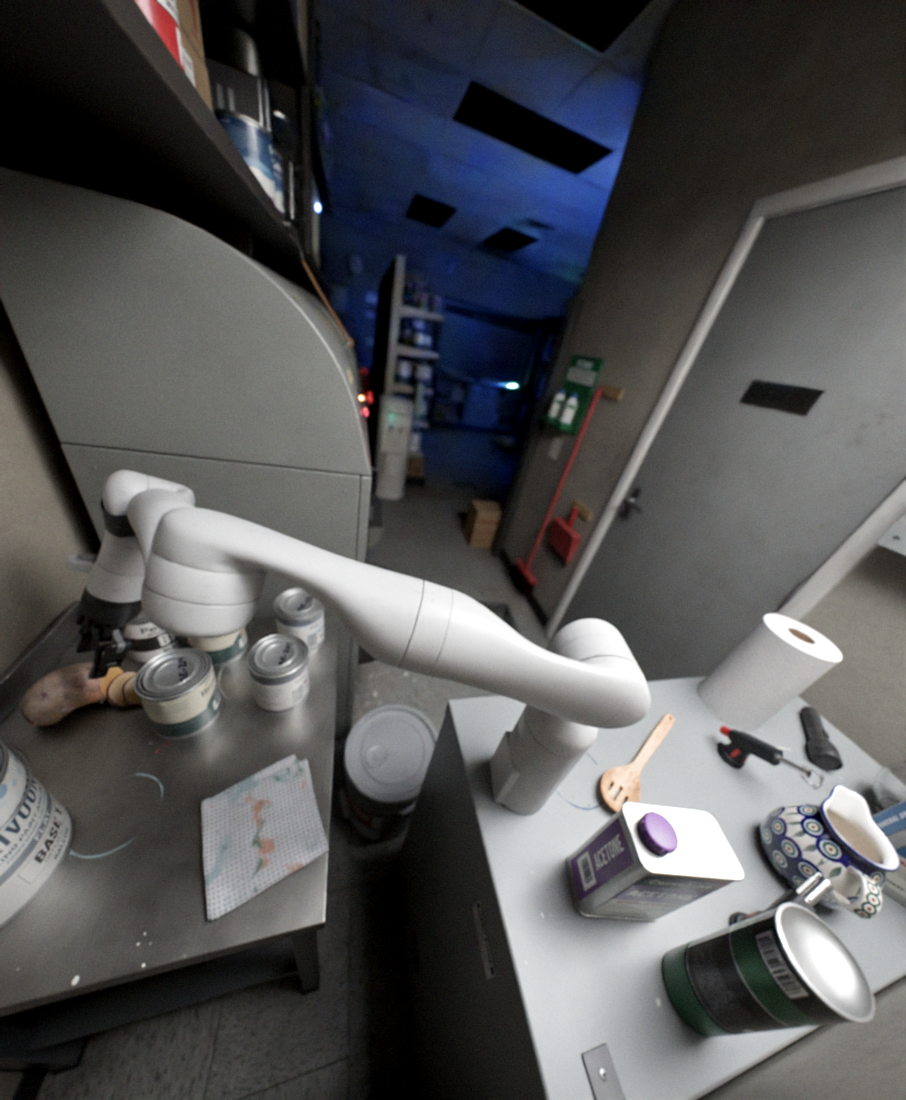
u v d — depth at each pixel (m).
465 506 3.749
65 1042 0.701
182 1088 0.740
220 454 0.696
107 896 0.442
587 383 1.933
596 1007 0.369
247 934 0.439
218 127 0.435
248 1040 0.803
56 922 0.417
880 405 0.866
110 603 0.523
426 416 7.195
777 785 0.637
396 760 1.056
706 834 0.376
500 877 0.444
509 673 0.325
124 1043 0.769
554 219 3.912
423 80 2.266
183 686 0.571
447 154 3.091
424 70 2.179
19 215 0.471
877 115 0.888
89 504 0.694
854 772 0.697
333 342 0.775
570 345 2.108
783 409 1.057
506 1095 0.391
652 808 0.388
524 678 0.328
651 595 1.489
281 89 1.127
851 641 0.898
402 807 0.997
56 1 0.245
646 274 1.576
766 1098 0.302
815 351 0.991
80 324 0.545
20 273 0.501
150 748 0.589
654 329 1.523
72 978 0.387
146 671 0.576
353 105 2.709
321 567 0.302
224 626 0.301
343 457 0.755
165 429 0.651
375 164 3.612
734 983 0.322
